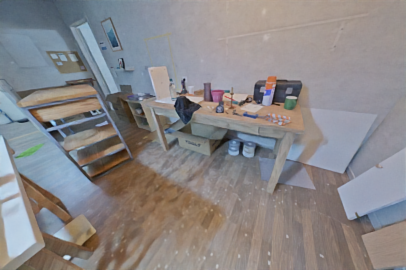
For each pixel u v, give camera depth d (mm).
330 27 946
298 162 1473
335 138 1238
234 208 1073
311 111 1267
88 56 3082
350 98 1084
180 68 1819
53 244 623
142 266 803
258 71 1335
